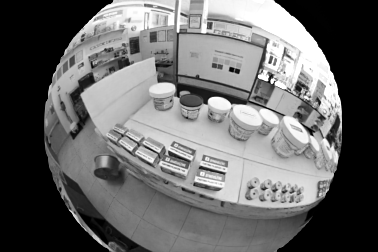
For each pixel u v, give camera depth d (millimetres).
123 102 774
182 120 907
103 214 938
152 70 986
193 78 1978
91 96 472
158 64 3595
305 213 739
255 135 841
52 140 969
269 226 962
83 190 1078
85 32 778
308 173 529
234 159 675
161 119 899
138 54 3943
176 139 764
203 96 2314
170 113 962
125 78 709
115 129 671
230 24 5966
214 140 780
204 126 874
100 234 361
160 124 850
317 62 2259
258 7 1668
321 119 2364
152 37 3379
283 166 619
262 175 587
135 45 3481
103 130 641
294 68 5874
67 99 1569
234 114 695
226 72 1771
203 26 2485
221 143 764
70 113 1840
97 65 2184
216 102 852
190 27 2526
